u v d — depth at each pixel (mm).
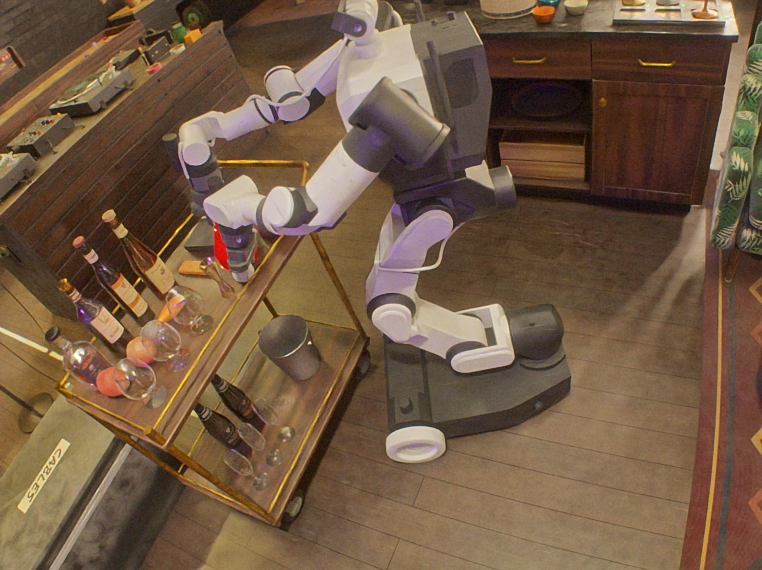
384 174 1102
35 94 3766
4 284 3375
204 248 1528
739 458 1470
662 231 2173
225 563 1680
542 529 1518
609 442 1643
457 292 2243
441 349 1666
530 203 2498
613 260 2140
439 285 2295
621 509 1489
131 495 1673
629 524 1451
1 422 2427
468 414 1668
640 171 2099
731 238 1715
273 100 1173
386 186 2872
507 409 1644
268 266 1420
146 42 3157
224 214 1104
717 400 1618
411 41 967
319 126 3542
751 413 1551
